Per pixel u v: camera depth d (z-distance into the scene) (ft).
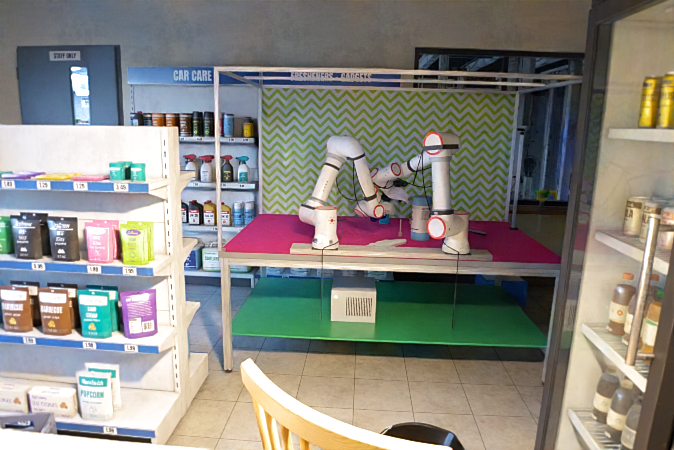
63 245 6.448
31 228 6.475
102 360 7.449
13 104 14.320
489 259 8.272
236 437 7.115
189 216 13.646
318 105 11.533
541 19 12.871
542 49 13.031
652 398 3.397
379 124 11.543
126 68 13.879
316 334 8.999
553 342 5.263
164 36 13.622
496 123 11.386
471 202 11.798
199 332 10.689
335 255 8.401
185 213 13.885
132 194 6.852
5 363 7.592
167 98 13.775
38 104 14.082
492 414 7.834
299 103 11.533
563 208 13.675
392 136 11.592
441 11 13.006
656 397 3.350
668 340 3.254
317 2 13.169
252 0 13.267
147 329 6.807
